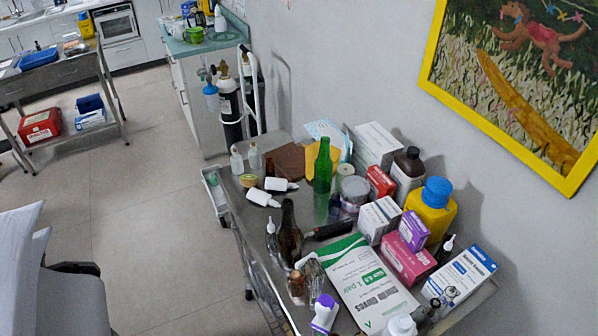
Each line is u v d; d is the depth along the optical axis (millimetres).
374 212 811
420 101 872
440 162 874
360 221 850
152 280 1652
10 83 1791
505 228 725
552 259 616
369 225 803
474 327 916
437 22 702
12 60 1970
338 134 1157
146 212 2014
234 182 1008
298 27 1378
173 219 1978
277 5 1494
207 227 1938
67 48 2009
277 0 1477
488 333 861
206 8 2328
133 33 3354
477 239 822
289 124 1851
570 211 554
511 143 628
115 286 1608
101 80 2128
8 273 558
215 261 1760
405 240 763
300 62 1472
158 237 1870
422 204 753
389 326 534
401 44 864
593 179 495
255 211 921
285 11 1440
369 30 966
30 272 688
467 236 855
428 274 749
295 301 718
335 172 1038
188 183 2221
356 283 738
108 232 1881
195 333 1446
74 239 1825
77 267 921
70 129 2302
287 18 1445
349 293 719
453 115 780
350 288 729
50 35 2848
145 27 3326
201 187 2193
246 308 1556
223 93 1583
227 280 1673
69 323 740
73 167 2334
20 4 2903
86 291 851
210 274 1697
